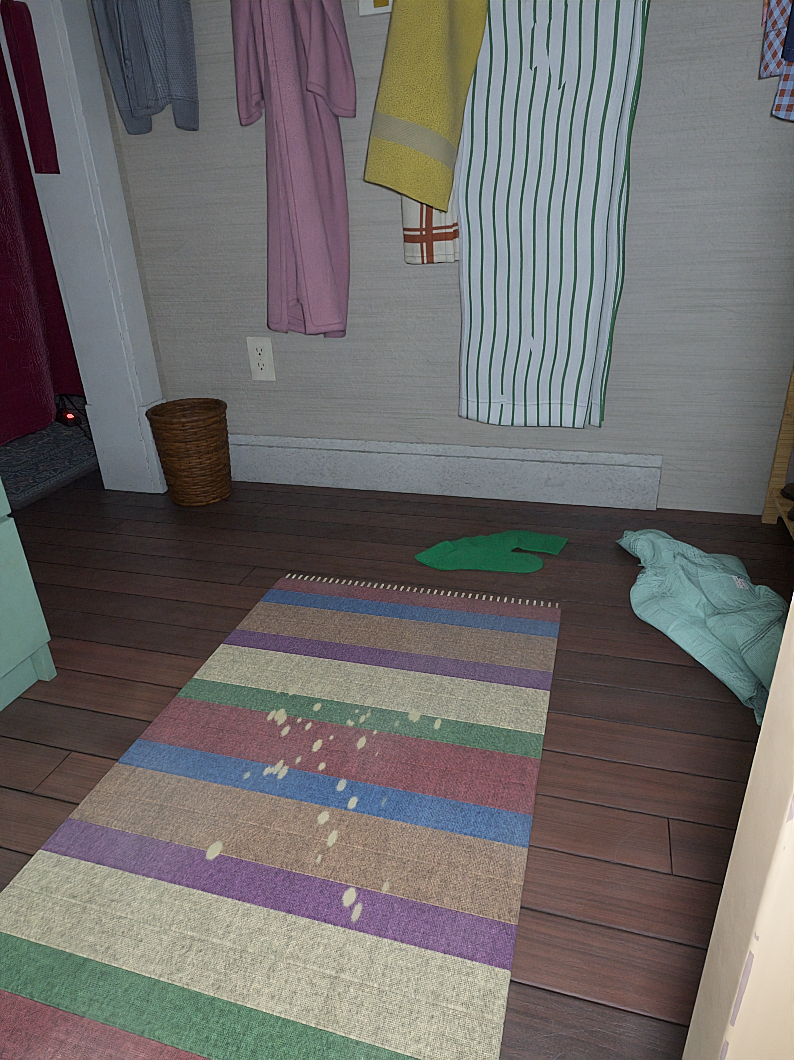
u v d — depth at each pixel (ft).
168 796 2.993
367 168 4.243
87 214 5.354
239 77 4.662
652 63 4.354
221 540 5.365
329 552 5.096
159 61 4.810
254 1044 2.085
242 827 2.824
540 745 3.174
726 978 0.523
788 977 0.467
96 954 2.363
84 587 4.775
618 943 2.339
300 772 3.087
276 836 2.776
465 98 4.181
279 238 4.957
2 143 5.244
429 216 4.741
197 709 3.511
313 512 5.784
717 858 2.620
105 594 4.673
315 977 2.259
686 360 5.034
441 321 5.418
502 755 3.127
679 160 4.531
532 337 4.820
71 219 5.410
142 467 6.253
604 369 4.845
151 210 5.706
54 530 5.680
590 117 4.175
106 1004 2.211
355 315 5.594
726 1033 0.514
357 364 5.767
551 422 5.010
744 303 4.774
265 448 6.295
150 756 3.220
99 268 5.523
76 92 4.991
